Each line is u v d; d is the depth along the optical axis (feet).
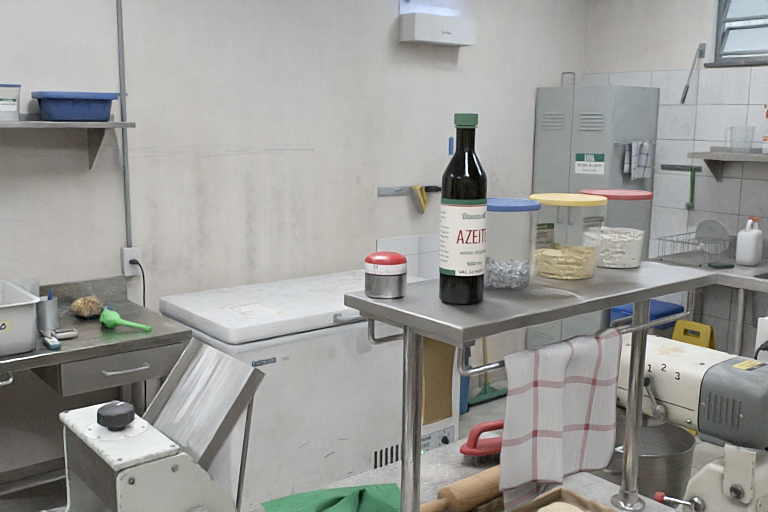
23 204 10.131
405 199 14.159
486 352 15.161
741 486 5.193
